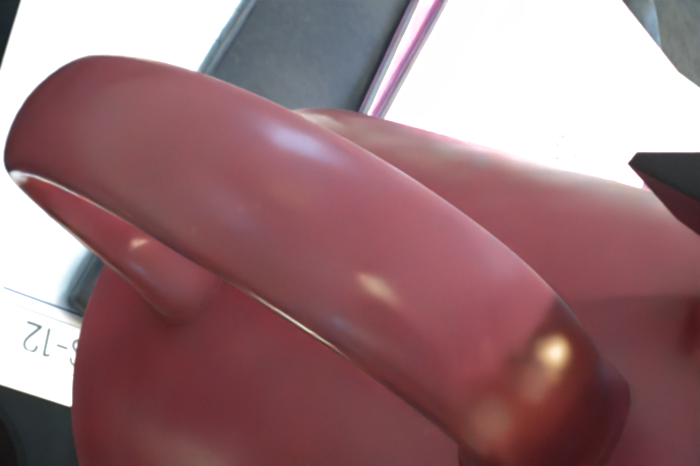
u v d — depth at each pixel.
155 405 0.141
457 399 0.085
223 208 0.086
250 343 0.131
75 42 0.289
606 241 0.118
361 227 0.084
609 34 0.418
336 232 0.084
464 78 0.356
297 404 0.123
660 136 0.424
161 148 0.090
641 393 0.099
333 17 0.343
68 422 0.265
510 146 0.363
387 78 0.343
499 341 0.085
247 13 0.322
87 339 0.155
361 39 0.348
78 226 0.135
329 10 0.342
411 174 0.141
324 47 0.337
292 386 0.124
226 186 0.086
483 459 0.090
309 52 0.333
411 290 0.083
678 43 1.009
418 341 0.083
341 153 0.087
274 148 0.087
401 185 0.086
